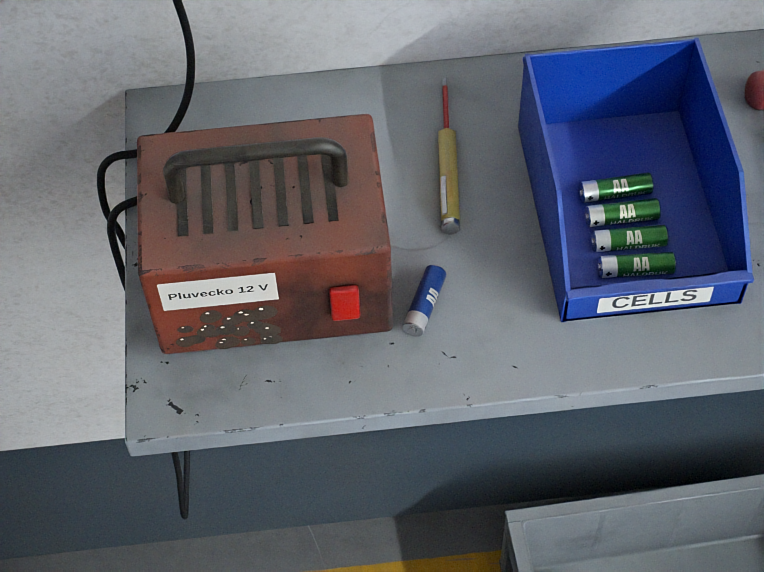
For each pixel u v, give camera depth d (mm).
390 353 871
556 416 1507
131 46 974
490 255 914
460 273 906
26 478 1491
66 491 1527
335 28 981
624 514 1527
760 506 1564
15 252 1157
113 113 1029
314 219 809
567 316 877
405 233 926
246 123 986
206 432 842
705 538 1620
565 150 960
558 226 855
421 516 1674
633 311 881
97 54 977
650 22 1011
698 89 924
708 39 1024
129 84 1005
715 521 1582
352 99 997
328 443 1501
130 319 891
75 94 1008
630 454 1605
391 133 977
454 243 920
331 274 809
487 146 968
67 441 1434
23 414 1379
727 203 885
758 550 1624
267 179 827
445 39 1003
